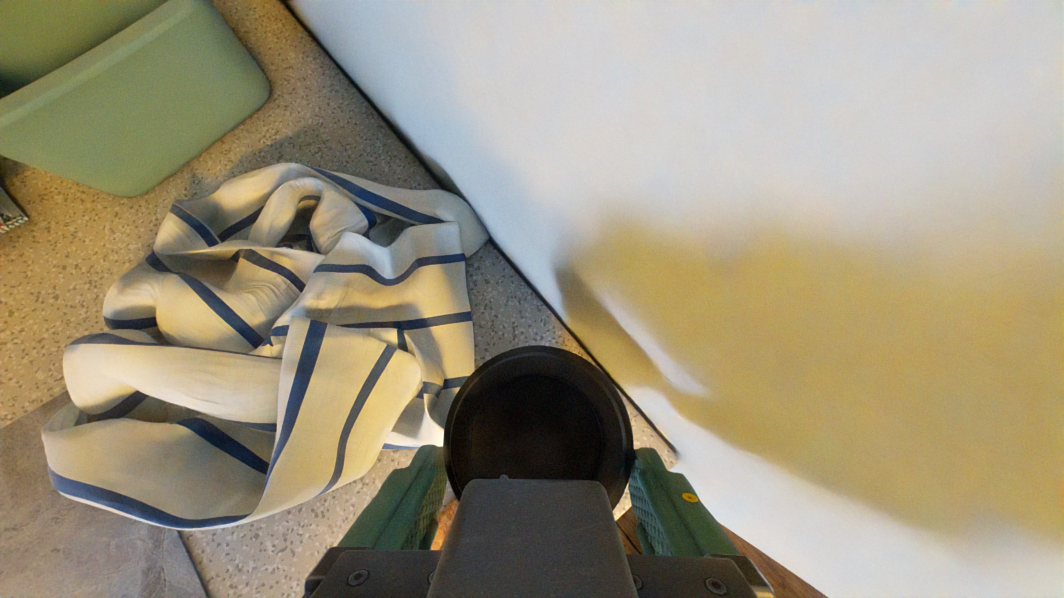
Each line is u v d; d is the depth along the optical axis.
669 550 0.124
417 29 0.144
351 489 0.275
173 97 0.308
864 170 0.050
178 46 0.291
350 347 0.254
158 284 0.245
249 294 0.255
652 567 0.091
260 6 0.386
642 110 0.075
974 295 0.051
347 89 0.358
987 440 0.064
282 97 0.361
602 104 0.083
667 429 0.250
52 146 0.287
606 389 0.170
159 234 0.294
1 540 0.284
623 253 0.125
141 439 0.234
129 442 0.230
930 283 0.054
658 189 0.087
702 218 0.081
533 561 0.063
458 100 0.158
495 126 0.143
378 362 0.271
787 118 0.053
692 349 0.131
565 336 0.290
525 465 0.163
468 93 0.144
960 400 0.063
